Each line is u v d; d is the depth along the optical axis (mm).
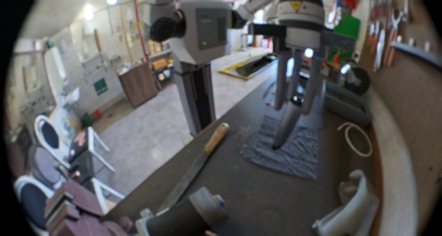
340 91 497
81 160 581
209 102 1000
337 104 404
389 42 170
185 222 140
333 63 941
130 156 1211
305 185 242
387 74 229
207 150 308
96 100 1688
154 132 1515
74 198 84
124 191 881
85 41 1011
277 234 169
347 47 88
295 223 180
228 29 563
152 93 2088
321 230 143
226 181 267
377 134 286
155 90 2117
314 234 150
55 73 595
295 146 329
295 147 327
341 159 276
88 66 1293
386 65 232
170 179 265
